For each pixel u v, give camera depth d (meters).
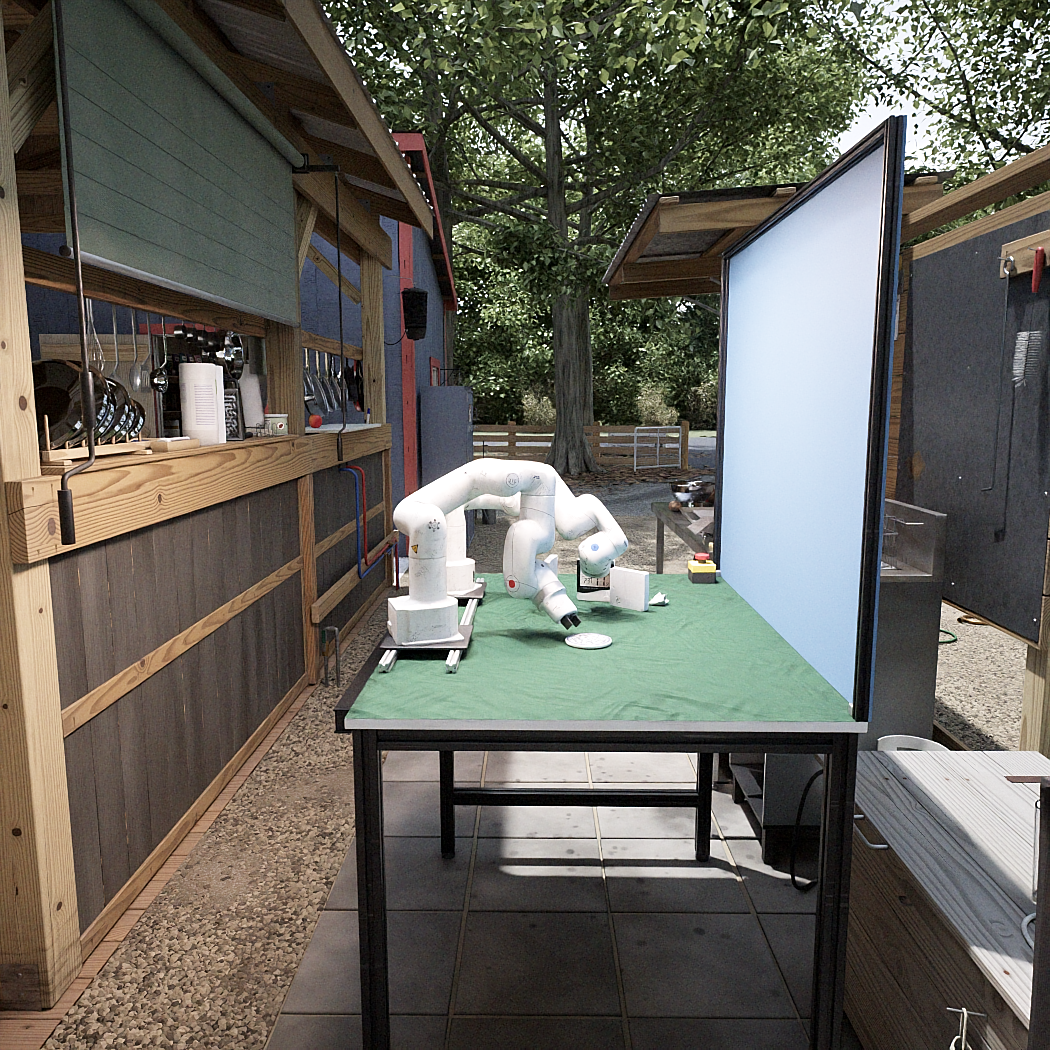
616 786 3.170
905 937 1.621
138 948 2.239
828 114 16.738
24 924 1.979
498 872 2.595
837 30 12.629
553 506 1.879
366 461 5.805
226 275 3.016
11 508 1.838
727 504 2.448
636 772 3.289
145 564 2.516
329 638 4.762
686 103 16.538
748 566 2.197
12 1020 1.978
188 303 3.142
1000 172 2.307
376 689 1.550
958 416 2.556
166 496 2.545
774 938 2.272
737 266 2.325
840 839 1.439
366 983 1.488
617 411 40.620
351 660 4.739
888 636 2.515
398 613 1.729
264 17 3.432
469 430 8.151
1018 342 2.238
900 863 1.587
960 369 2.544
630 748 1.414
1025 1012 1.186
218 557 3.095
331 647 4.761
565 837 2.807
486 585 2.317
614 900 2.448
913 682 2.535
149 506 2.433
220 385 3.059
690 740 1.420
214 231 2.895
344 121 3.928
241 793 3.123
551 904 2.428
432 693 1.528
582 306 22.099
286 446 3.771
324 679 4.415
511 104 15.375
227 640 3.186
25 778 1.927
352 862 2.652
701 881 2.544
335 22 11.273
